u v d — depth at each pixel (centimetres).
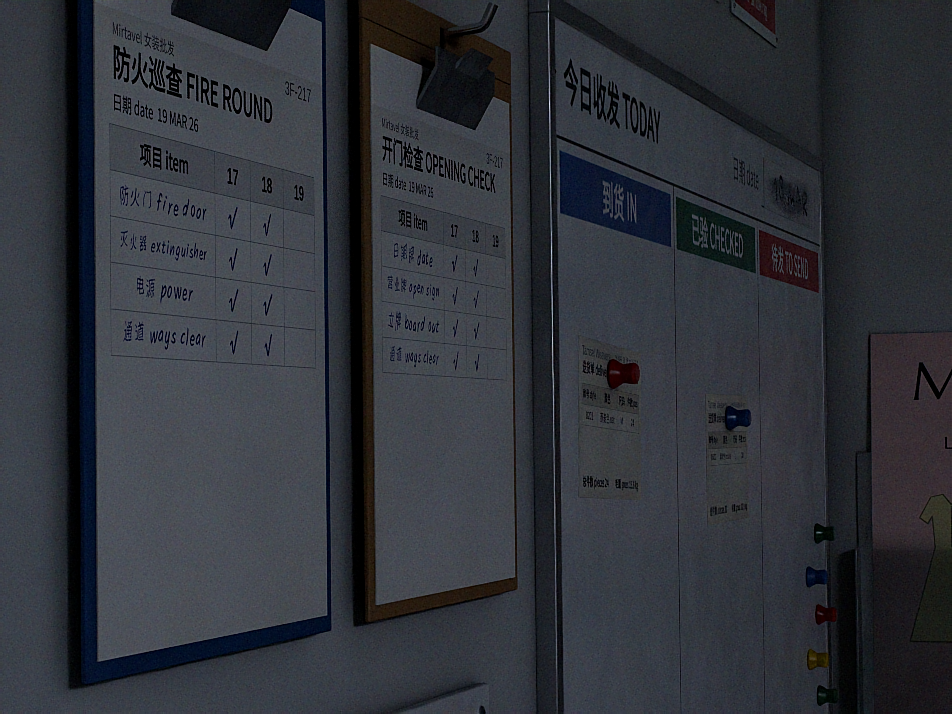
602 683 141.3
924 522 219.8
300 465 97.2
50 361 79.7
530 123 133.4
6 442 76.7
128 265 82.8
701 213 169.8
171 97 86.4
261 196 94.1
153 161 84.8
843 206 224.8
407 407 109.7
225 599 89.9
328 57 104.5
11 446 77.0
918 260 222.0
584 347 139.1
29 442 78.2
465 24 122.9
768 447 191.2
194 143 88.2
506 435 124.1
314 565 98.4
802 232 208.0
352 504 106.0
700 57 175.8
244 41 92.7
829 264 225.2
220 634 89.4
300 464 97.2
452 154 116.8
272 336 94.8
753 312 186.7
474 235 119.8
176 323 86.3
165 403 85.3
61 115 80.8
